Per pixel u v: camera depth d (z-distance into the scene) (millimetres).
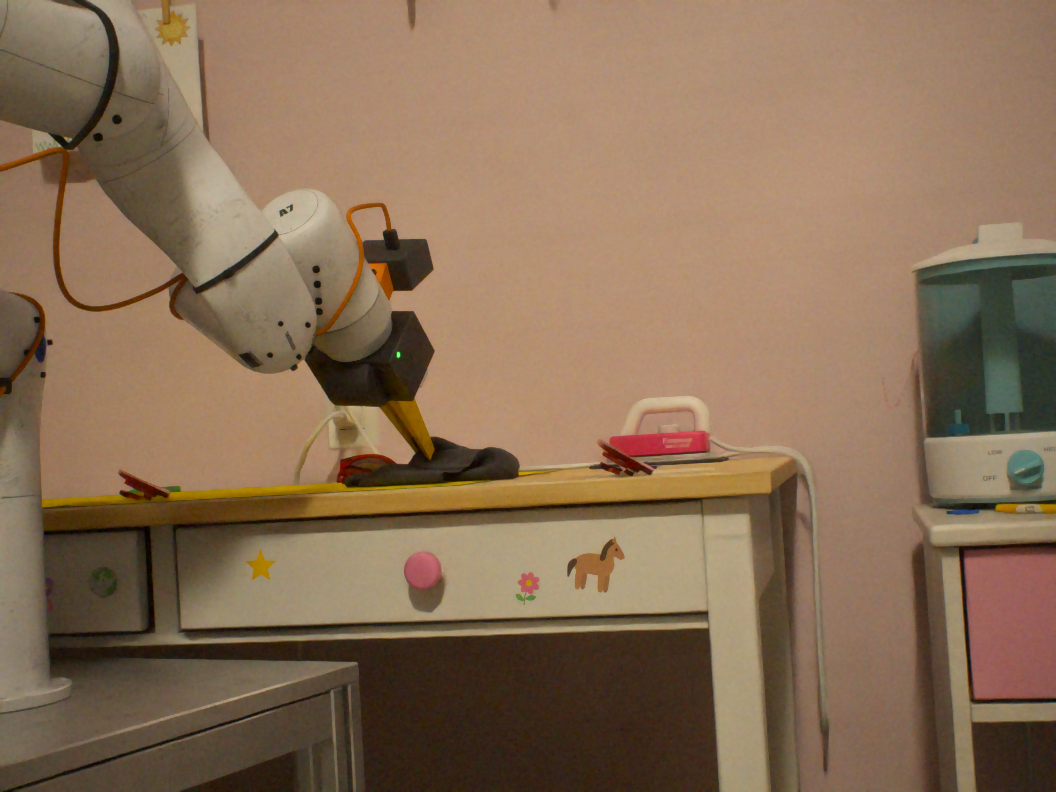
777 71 1712
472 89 1795
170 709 1006
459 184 1796
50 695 1060
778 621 1629
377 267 1277
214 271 1045
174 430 1874
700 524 1181
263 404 1847
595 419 1751
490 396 1781
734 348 1716
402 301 1809
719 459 1581
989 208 1655
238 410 1855
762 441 1706
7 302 1071
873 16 1689
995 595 1254
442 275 1798
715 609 1178
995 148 1655
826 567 1687
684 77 1737
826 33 1701
